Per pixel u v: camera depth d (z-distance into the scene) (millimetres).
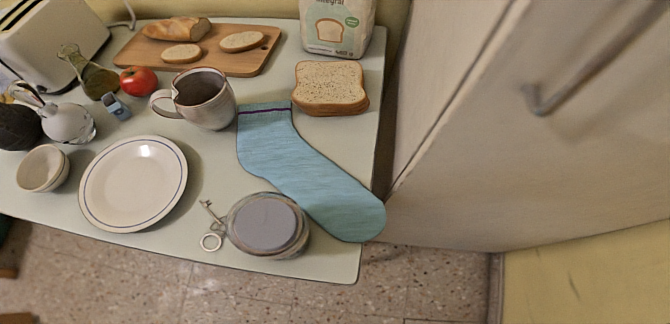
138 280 1024
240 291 1018
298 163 426
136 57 533
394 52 686
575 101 179
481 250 986
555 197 372
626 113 176
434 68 291
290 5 582
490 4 158
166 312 974
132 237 385
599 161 253
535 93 169
